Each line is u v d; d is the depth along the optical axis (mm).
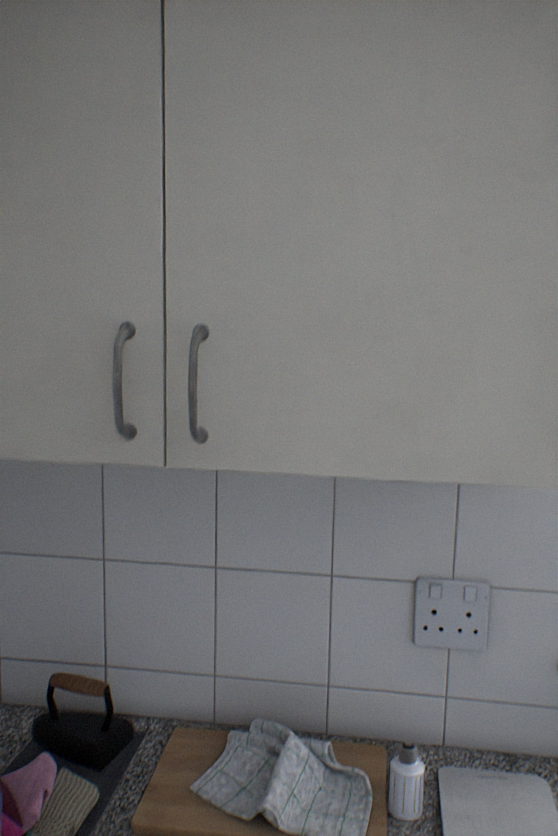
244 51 924
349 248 944
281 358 978
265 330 975
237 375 989
